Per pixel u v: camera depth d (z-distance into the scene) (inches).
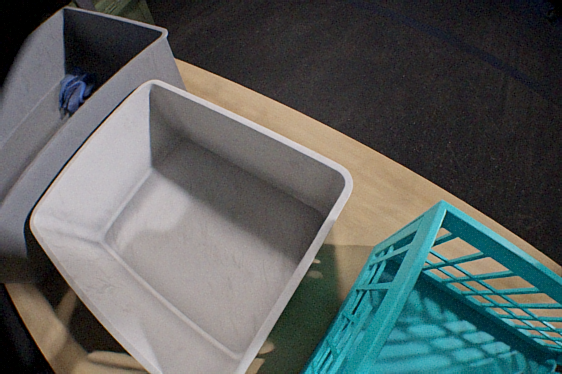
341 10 37.75
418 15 37.71
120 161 13.57
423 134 27.31
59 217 11.15
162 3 41.97
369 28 35.52
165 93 13.00
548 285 5.99
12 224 9.64
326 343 10.96
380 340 5.39
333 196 12.32
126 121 12.70
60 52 19.52
